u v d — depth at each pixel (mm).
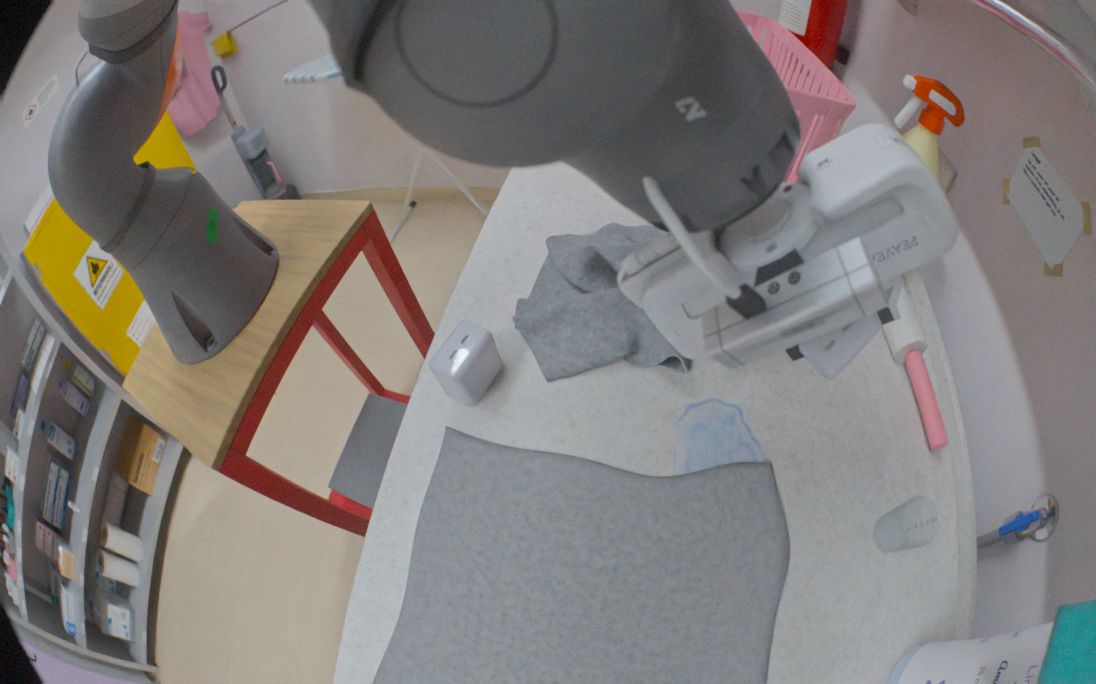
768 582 277
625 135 139
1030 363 253
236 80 1314
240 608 928
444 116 107
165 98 238
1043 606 138
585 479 331
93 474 633
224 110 1257
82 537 490
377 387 1206
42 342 475
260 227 552
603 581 288
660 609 274
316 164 1826
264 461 1240
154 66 177
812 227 183
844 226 182
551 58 89
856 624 250
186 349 389
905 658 213
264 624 915
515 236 490
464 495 324
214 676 737
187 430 356
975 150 326
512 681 245
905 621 241
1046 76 142
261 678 796
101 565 590
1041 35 53
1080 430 162
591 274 424
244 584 981
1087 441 149
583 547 302
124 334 830
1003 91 233
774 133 141
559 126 110
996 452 292
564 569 293
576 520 314
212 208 368
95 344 682
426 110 106
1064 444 183
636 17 83
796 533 301
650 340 387
